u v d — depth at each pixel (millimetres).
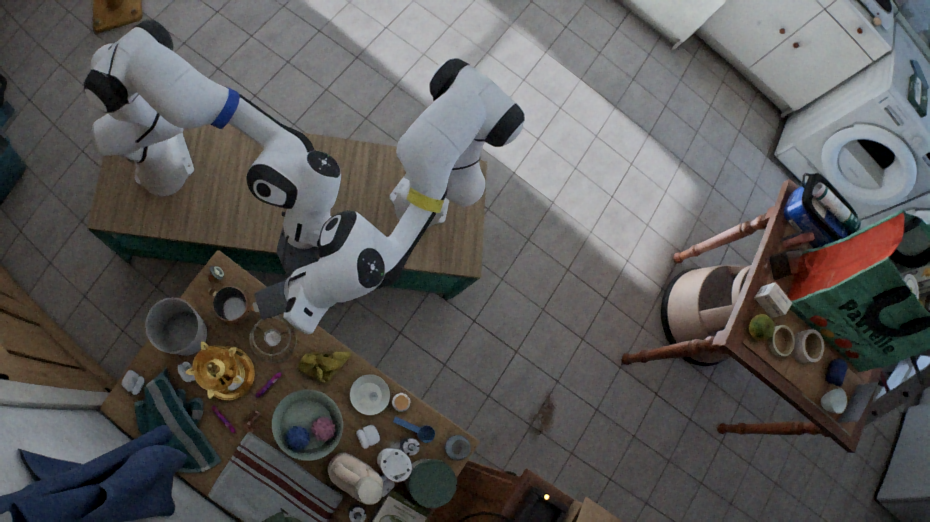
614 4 2793
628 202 2534
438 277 2086
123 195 1611
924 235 1527
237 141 1739
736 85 2887
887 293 1442
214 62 2206
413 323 2178
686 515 2275
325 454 1387
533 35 2615
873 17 2136
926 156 2138
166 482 1018
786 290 1734
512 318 2279
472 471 1663
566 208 2448
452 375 2170
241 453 1373
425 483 1379
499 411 2183
